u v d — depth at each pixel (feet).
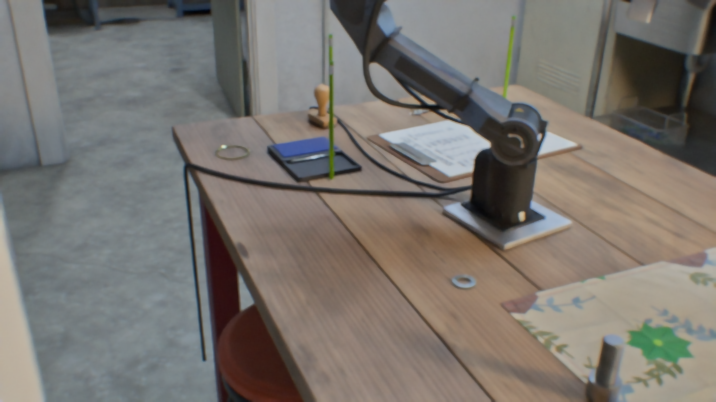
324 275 2.778
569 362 2.311
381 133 4.202
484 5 11.672
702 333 2.465
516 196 3.065
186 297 6.992
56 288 7.100
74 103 12.393
